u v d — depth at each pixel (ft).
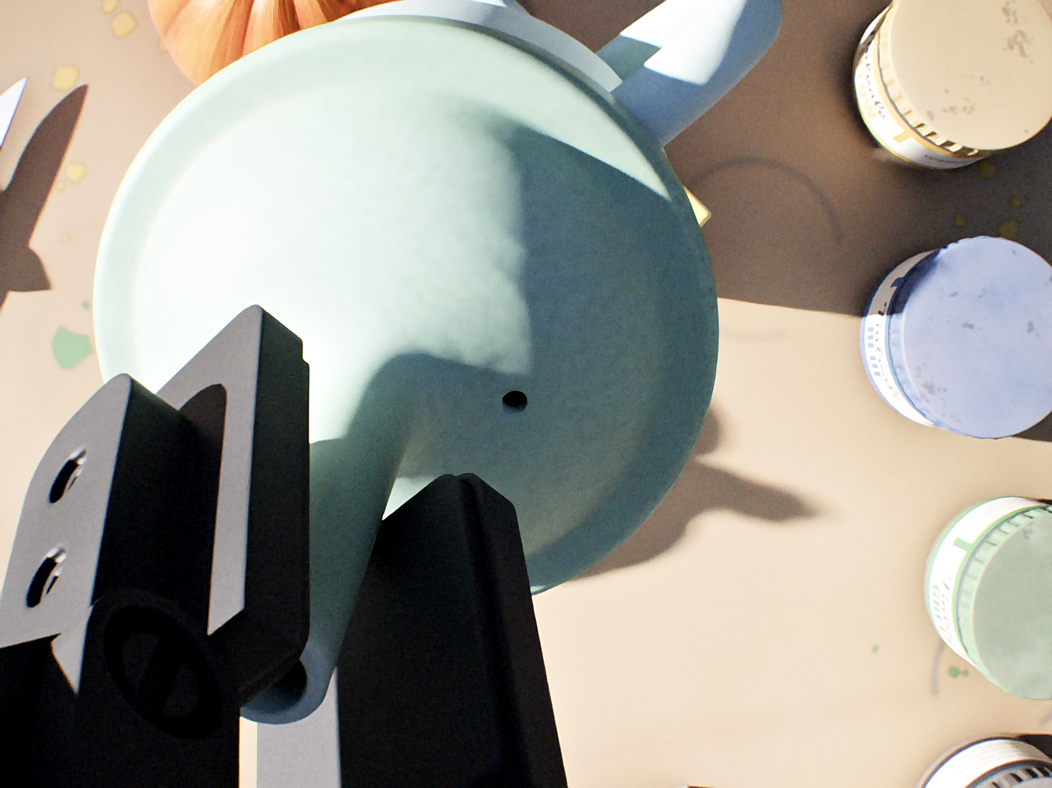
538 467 0.499
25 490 1.665
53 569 0.298
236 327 0.361
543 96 0.481
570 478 0.512
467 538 0.377
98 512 0.287
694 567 1.655
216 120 0.491
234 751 0.239
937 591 1.572
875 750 1.660
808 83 1.630
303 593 0.288
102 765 0.207
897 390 1.510
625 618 1.659
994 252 1.415
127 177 0.506
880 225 1.635
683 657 1.659
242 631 0.261
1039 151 1.628
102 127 1.646
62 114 1.646
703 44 0.513
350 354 0.460
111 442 0.309
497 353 0.473
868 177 1.633
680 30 0.637
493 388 0.477
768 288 1.641
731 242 1.639
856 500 1.649
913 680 1.656
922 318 1.419
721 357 1.645
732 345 1.644
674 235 0.501
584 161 0.489
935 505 1.647
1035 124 1.408
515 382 0.478
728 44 0.515
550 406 0.487
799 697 1.659
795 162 1.634
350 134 0.469
